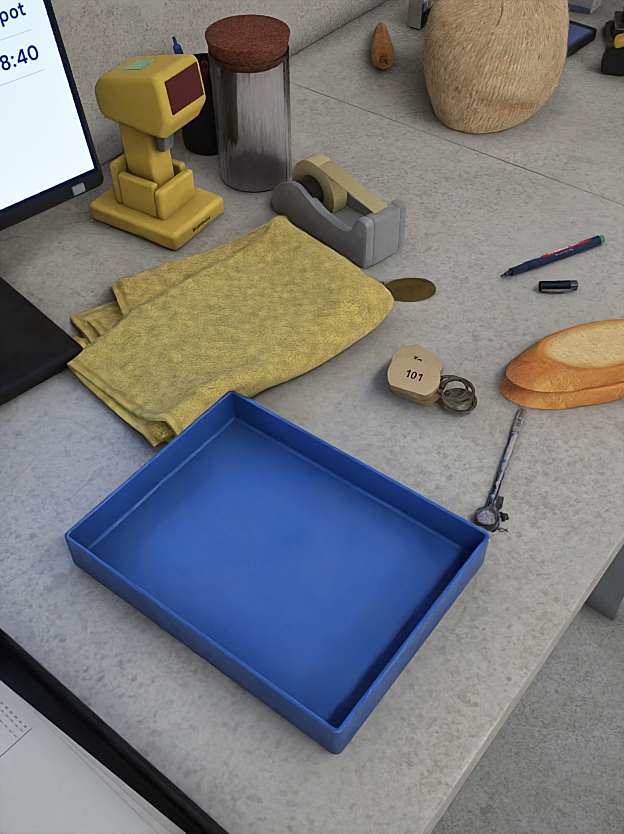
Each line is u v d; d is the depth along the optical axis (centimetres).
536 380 77.1
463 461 74.6
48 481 73.7
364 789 56.3
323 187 93.8
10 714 59.2
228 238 96.4
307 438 72.6
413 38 129.0
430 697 60.5
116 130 106.6
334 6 128.9
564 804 143.3
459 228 97.1
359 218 89.1
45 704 60.0
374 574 66.7
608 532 69.5
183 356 79.0
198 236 96.7
